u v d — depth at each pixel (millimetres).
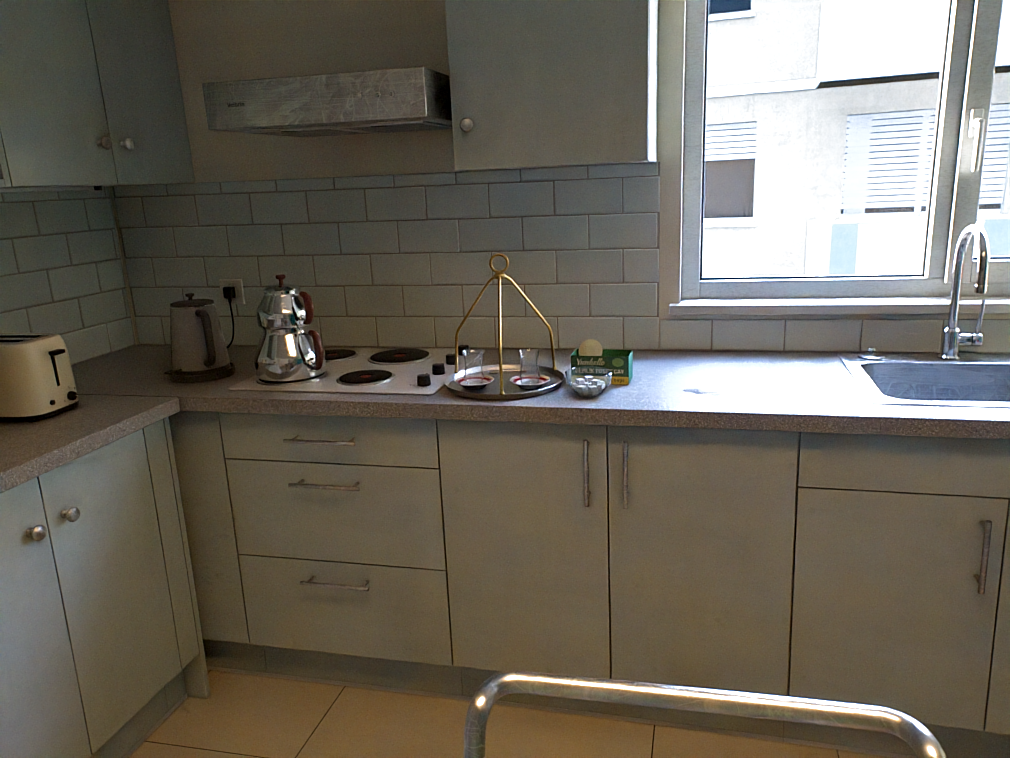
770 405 1787
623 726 2115
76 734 1840
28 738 1713
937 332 2180
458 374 2152
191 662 2292
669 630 1967
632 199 2284
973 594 1765
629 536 1929
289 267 2605
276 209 2563
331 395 2038
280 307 2112
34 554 1711
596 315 2396
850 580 1824
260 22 2424
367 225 2501
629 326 2380
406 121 2026
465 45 1971
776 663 1920
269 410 2040
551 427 1906
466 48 1972
